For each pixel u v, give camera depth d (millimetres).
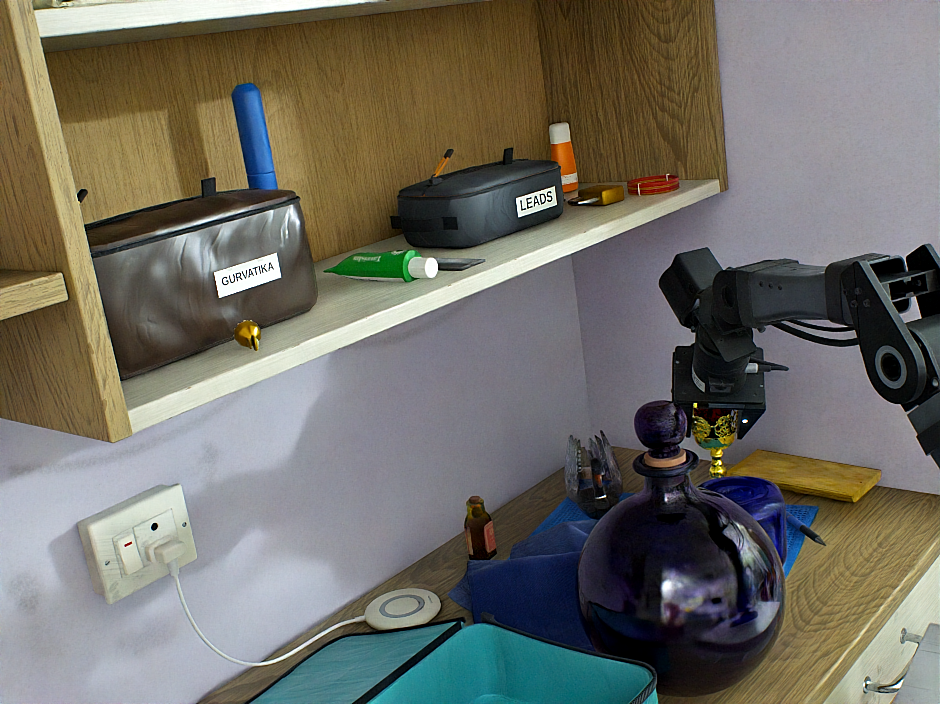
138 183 1104
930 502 1398
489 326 1547
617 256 1630
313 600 1332
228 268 947
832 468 1466
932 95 1288
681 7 1421
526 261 1159
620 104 1519
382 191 1360
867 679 1199
